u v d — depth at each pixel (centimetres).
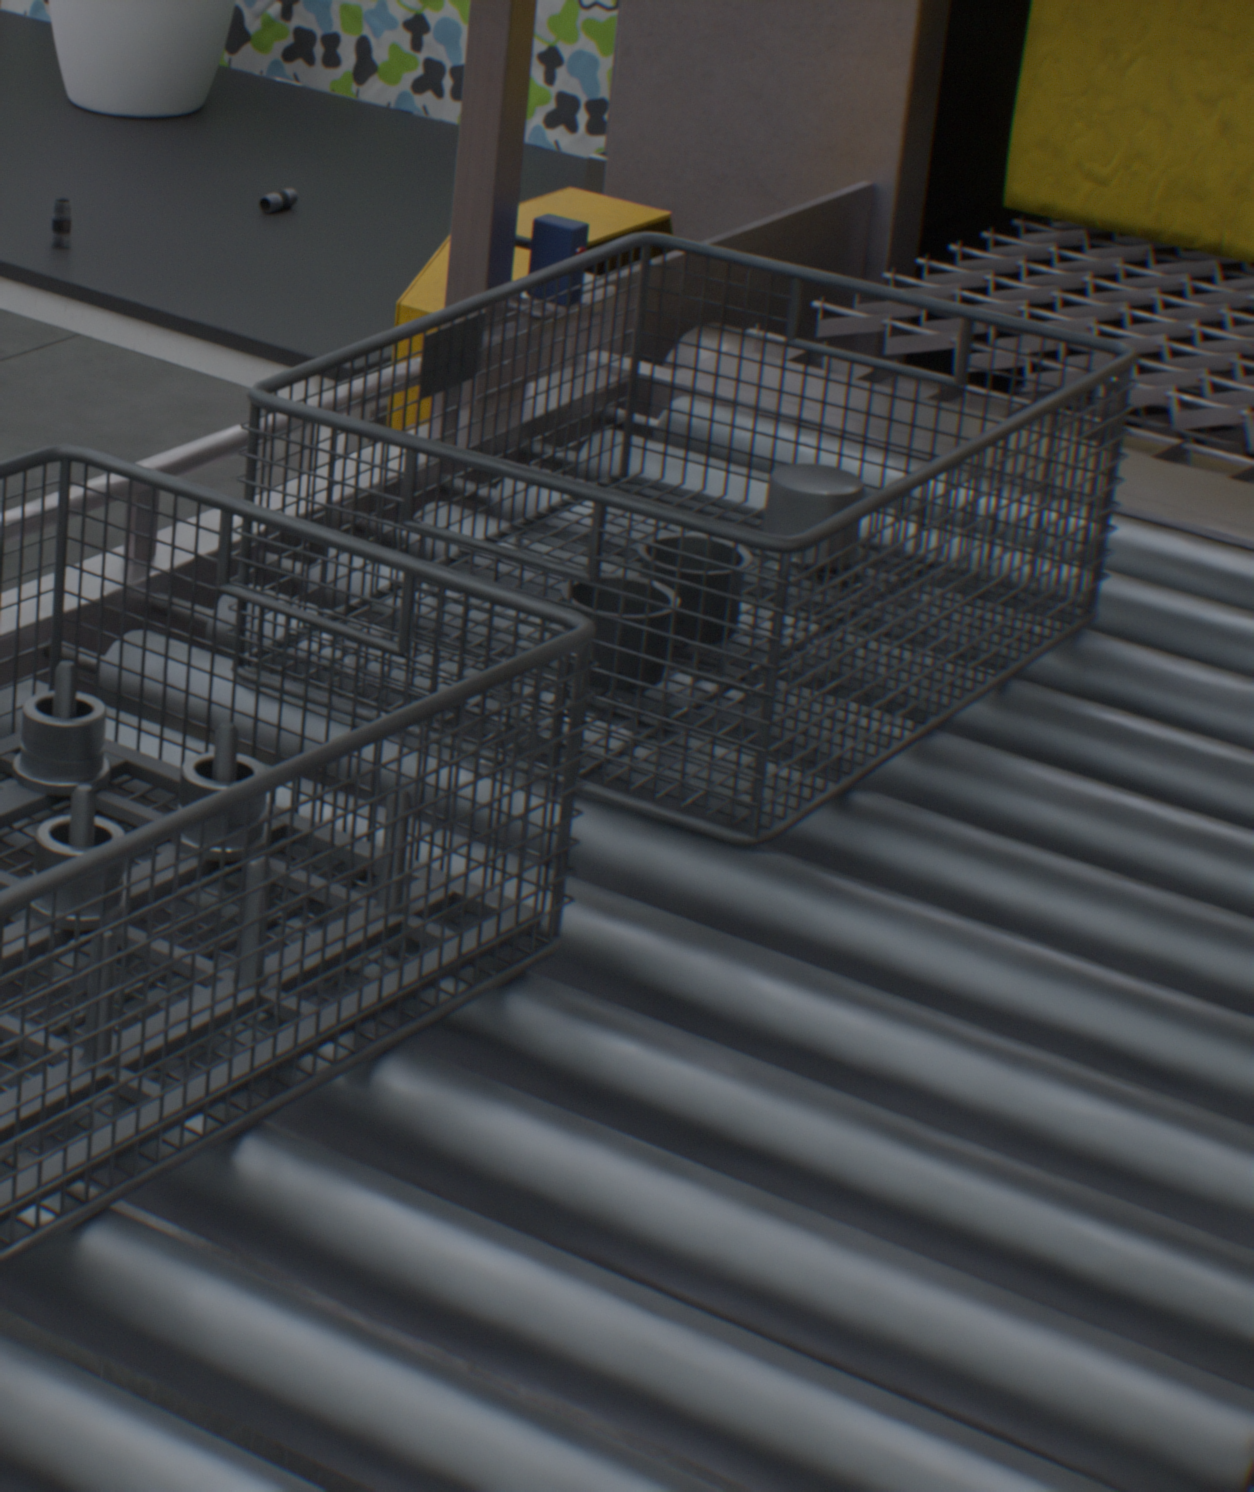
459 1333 137.6
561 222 228.9
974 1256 144.6
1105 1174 150.6
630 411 215.0
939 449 226.4
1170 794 185.1
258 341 383.1
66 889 156.1
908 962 164.9
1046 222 340.6
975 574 203.5
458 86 468.6
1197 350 248.4
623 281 245.8
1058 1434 133.3
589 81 455.4
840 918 167.0
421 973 152.3
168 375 611.5
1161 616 203.7
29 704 169.5
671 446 230.6
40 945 155.4
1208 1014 158.5
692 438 213.8
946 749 183.7
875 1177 146.8
